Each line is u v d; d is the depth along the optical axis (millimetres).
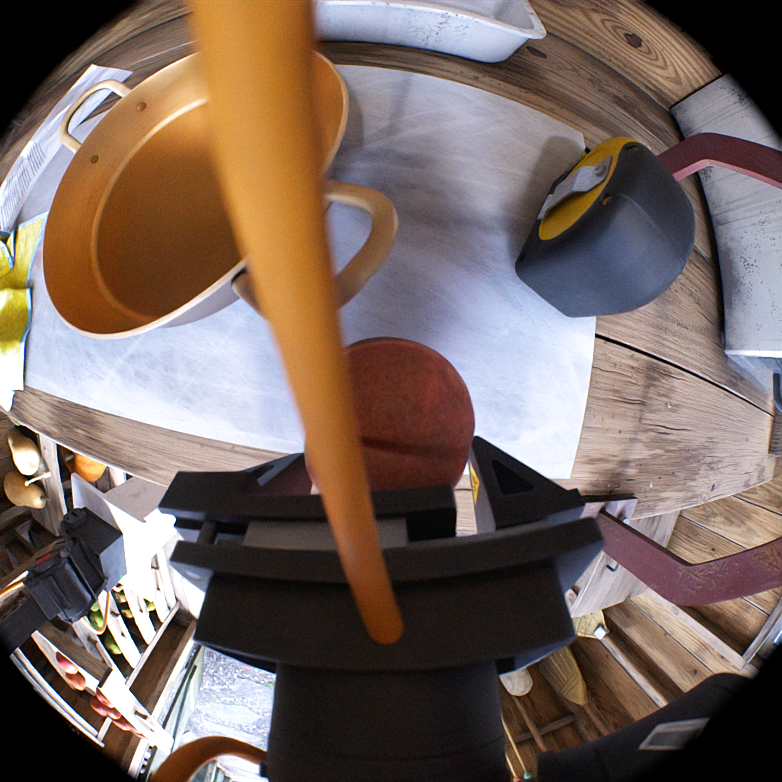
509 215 158
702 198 182
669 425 190
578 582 689
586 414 178
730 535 450
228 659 1099
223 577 57
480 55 135
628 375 180
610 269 97
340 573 54
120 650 519
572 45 149
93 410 145
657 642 540
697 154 78
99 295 125
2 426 419
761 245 106
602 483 185
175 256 138
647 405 185
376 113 144
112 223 128
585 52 151
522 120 153
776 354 109
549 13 109
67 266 102
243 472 82
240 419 154
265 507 71
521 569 52
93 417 145
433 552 56
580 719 590
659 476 194
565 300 138
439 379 100
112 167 113
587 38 124
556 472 176
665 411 188
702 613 419
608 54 133
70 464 651
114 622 525
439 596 51
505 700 856
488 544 56
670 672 389
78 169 86
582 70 154
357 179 148
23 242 109
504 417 168
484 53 132
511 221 159
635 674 509
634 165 70
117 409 144
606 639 710
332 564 56
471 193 155
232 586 55
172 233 136
